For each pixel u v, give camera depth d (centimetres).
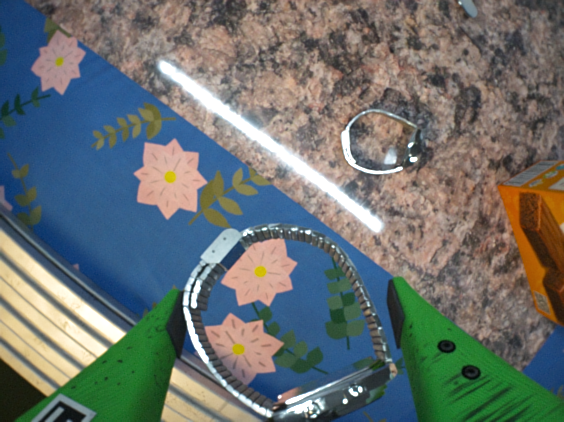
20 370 32.4
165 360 10.5
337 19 33.8
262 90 34.2
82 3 32.4
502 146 35.8
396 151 35.4
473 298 37.4
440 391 8.0
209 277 12.7
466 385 7.9
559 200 27.0
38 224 34.8
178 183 35.1
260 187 35.4
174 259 35.8
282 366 37.5
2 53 32.6
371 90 34.6
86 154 34.3
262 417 34.5
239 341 37.0
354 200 35.7
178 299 12.0
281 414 10.3
